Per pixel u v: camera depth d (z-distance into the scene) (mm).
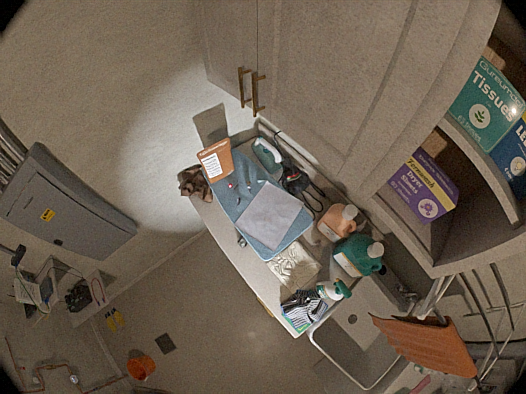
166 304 1430
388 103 200
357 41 170
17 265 282
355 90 233
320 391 1026
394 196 381
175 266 1620
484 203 225
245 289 1547
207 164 748
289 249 832
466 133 154
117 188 736
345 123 295
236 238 860
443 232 332
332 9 154
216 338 1312
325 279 768
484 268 302
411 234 322
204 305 1458
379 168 305
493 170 122
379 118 229
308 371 1153
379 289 837
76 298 730
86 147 482
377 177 321
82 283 868
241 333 1347
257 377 1131
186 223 1444
